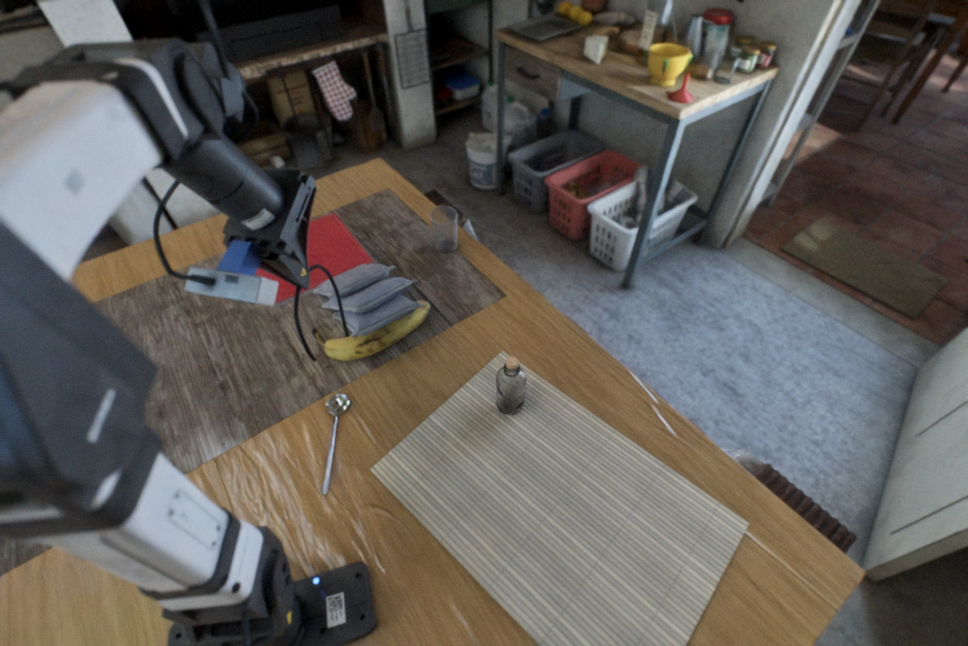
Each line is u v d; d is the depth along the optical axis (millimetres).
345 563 519
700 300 2128
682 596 491
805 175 2812
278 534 540
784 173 2479
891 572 1289
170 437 623
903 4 2691
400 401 657
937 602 1327
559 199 2473
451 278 823
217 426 633
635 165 2417
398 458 598
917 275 2206
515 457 597
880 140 3084
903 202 2617
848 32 1937
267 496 570
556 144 2657
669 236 2422
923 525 1219
